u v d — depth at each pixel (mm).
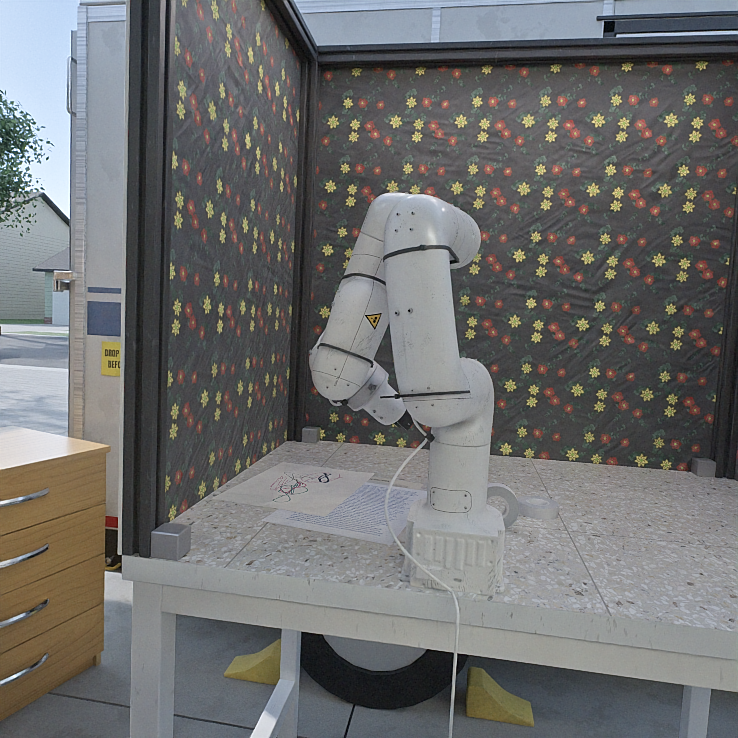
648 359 1352
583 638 663
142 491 741
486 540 686
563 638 677
